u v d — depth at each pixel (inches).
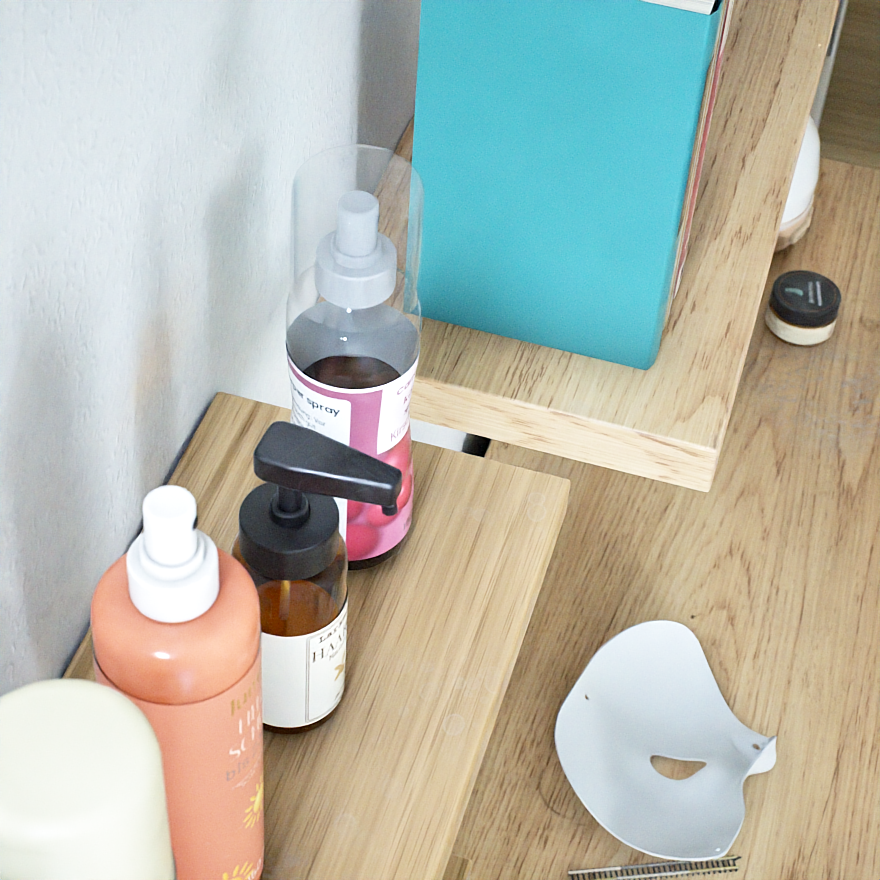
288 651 25.07
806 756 50.95
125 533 28.50
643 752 50.42
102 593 20.81
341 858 25.17
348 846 25.30
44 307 23.29
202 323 29.72
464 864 38.02
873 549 56.20
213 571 20.36
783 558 55.76
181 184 27.15
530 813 49.25
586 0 30.52
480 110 32.53
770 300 62.04
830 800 50.02
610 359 35.47
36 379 23.60
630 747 50.47
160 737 21.16
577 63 31.36
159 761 17.51
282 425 23.67
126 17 23.60
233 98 28.51
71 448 25.39
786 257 65.18
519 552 29.01
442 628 27.92
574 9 30.69
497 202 33.75
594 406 34.68
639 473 34.99
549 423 34.78
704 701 51.66
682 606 54.30
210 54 27.01
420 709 26.90
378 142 38.25
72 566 26.55
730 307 36.76
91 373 25.44
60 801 16.94
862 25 136.89
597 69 31.33
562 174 32.95
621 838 48.11
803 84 42.00
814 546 56.15
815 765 50.77
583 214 33.40
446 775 26.16
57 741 17.37
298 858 25.13
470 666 27.47
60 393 24.51
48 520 25.20
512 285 34.94
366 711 26.82
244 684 21.15
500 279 34.92
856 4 138.74
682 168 32.18
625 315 34.66
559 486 30.00
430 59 32.12
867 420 59.93
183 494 19.96
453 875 37.84
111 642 20.48
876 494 57.74
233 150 29.12
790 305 61.29
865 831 49.42
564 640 53.22
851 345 62.29
